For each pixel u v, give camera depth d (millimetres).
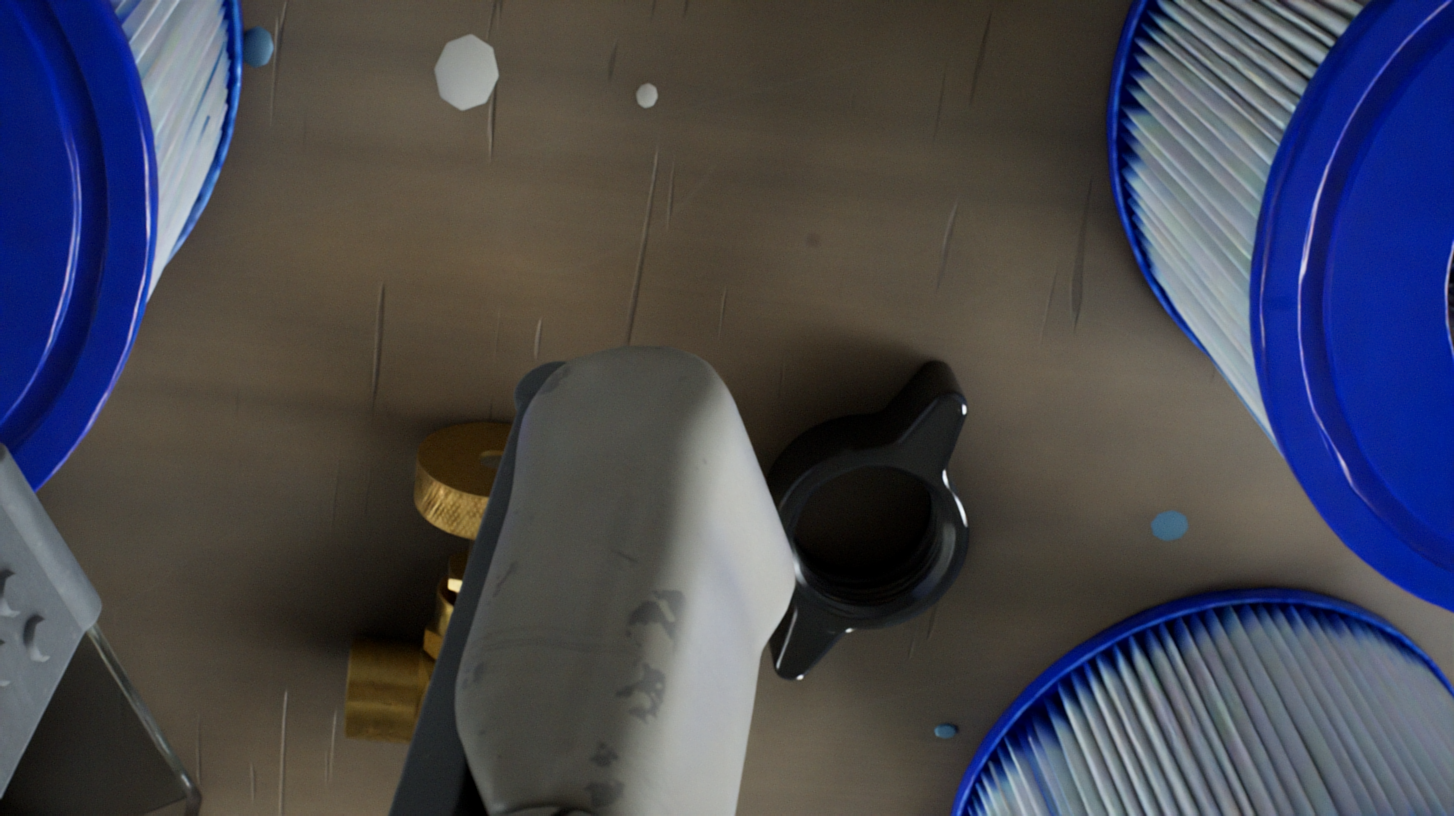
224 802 380
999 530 371
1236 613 376
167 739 375
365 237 343
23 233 253
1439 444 279
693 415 116
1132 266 355
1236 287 284
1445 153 263
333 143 337
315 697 374
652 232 347
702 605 111
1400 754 331
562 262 348
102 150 252
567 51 335
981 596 376
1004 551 373
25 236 254
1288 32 280
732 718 112
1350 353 273
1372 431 277
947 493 351
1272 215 265
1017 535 372
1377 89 261
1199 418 366
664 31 335
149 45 273
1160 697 356
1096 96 344
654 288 350
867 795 389
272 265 344
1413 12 256
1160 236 328
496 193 342
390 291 347
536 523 112
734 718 112
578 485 113
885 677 380
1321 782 321
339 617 368
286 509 360
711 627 111
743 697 115
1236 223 282
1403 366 274
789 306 353
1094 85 343
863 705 382
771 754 385
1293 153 262
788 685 379
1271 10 292
